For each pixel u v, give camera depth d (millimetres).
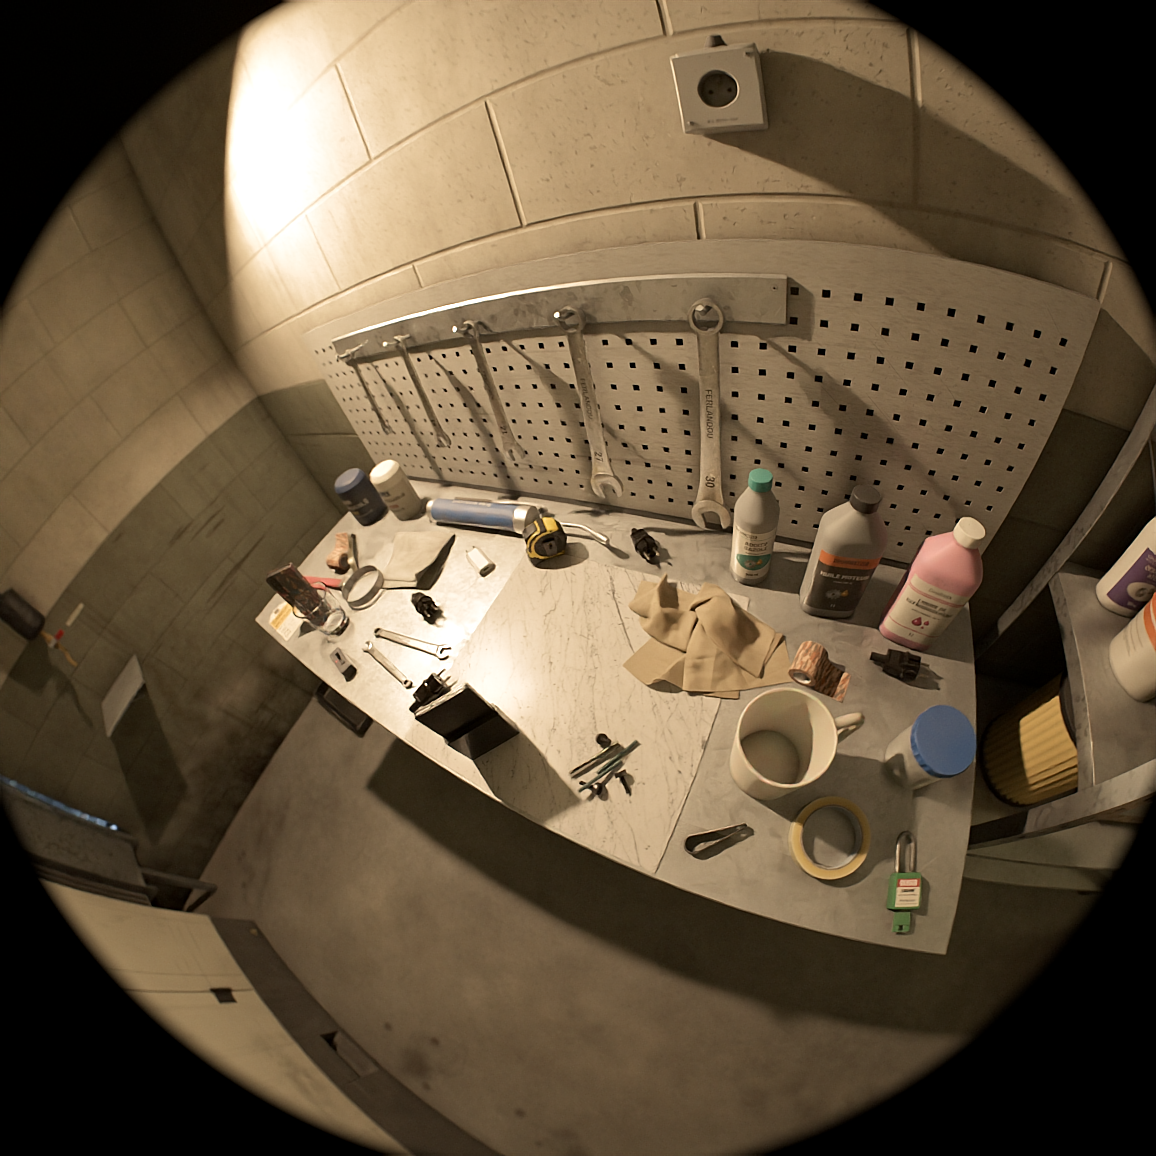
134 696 831
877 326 362
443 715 469
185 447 1051
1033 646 538
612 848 442
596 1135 466
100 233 533
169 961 515
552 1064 651
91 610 814
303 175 488
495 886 1073
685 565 715
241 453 1253
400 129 391
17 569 567
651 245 419
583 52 260
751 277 393
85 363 657
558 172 398
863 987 612
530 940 939
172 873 1005
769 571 663
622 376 592
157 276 767
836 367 427
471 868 1124
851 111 214
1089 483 311
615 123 324
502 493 980
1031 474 368
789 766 453
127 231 608
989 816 479
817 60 187
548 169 398
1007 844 427
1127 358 189
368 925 1006
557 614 706
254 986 674
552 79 296
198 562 1173
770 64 210
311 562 998
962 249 256
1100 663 287
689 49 227
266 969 790
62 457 665
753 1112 440
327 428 1178
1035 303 230
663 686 576
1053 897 504
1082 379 248
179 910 989
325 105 366
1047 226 176
